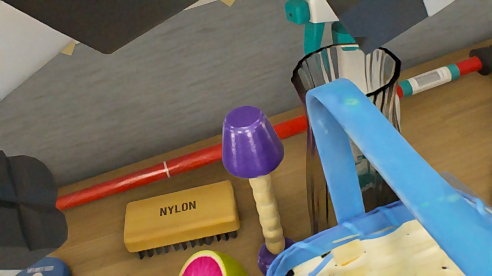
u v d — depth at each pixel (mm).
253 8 589
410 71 647
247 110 374
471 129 533
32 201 88
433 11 64
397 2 58
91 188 557
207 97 632
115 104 609
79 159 635
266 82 640
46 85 579
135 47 580
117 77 593
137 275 484
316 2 390
